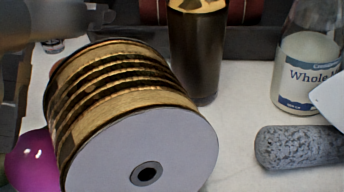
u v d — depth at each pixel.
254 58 0.572
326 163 0.408
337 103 0.417
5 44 0.280
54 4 0.329
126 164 0.318
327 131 0.403
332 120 0.402
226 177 0.413
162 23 0.634
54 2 0.330
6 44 0.282
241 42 0.551
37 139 0.395
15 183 0.383
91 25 0.404
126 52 0.361
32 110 0.506
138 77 0.331
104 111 0.304
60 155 0.326
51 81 0.373
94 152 0.297
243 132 0.464
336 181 0.405
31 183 0.382
